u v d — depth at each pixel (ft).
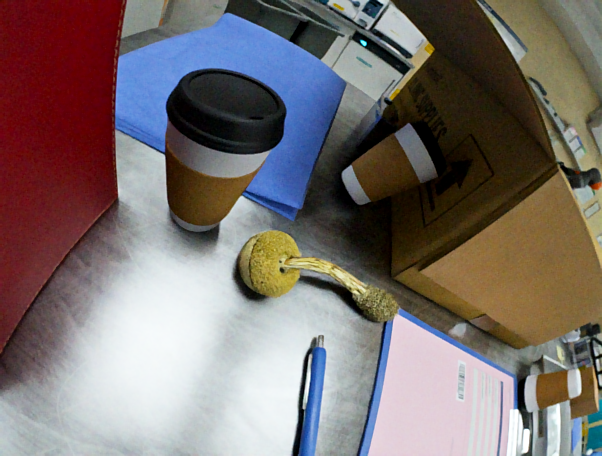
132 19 3.114
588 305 0.646
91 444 0.291
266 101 0.422
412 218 0.892
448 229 0.690
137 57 0.862
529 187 0.460
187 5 5.637
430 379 0.700
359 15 5.244
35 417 0.255
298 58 1.435
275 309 0.619
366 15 5.201
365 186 0.859
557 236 0.501
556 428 0.852
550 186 0.420
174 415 0.400
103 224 0.518
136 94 0.750
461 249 0.640
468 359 0.830
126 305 0.465
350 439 0.515
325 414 0.529
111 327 0.428
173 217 0.595
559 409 1.074
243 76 0.438
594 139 5.633
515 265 0.626
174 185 0.472
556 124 5.921
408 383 0.658
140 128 0.687
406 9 0.928
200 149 0.372
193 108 0.331
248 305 0.594
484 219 0.574
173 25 1.187
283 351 0.572
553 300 0.689
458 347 0.838
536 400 0.796
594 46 2.797
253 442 0.434
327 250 0.791
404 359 0.696
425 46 6.532
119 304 0.458
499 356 0.969
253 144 0.385
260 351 0.549
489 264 0.652
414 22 1.105
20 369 0.283
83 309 0.414
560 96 5.464
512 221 0.525
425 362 0.726
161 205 0.615
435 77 1.170
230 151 0.374
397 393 0.626
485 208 0.579
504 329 0.946
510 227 0.539
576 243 0.488
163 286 0.524
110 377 0.380
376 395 0.598
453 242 0.662
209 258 0.608
